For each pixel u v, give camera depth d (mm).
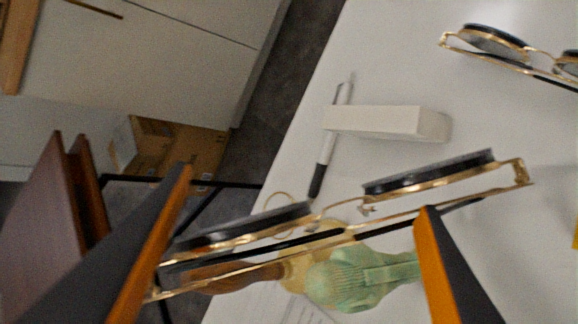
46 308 93
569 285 284
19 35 1173
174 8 1419
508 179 315
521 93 314
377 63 399
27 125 1695
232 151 1936
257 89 1860
